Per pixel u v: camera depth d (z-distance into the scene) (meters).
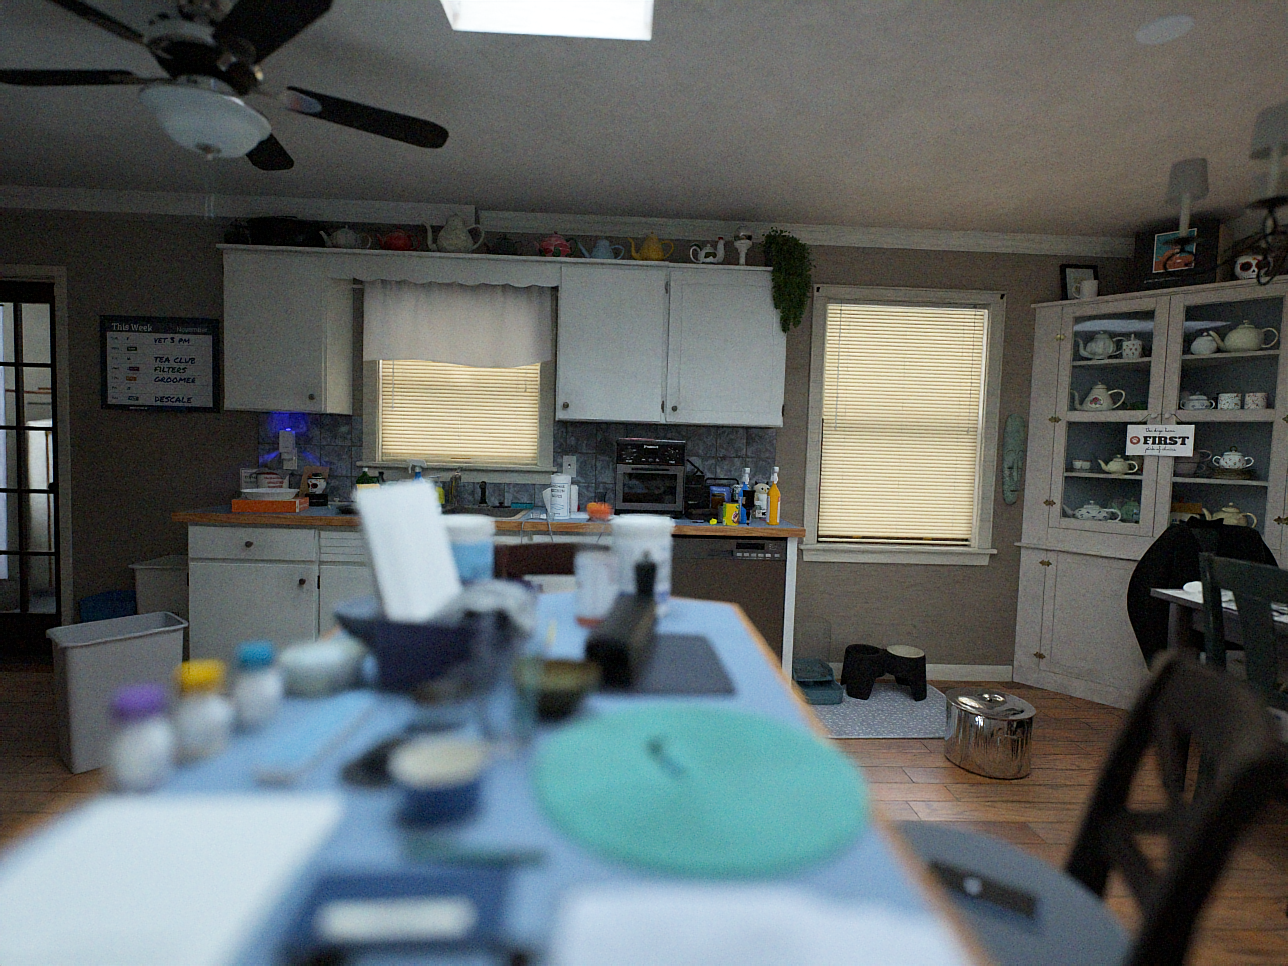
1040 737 2.986
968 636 3.698
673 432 3.566
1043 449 3.588
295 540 2.915
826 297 3.542
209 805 0.617
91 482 3.484
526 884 0.536
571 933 0.461
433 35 1.940
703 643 1.184
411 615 0.989
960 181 2.873
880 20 1.811
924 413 3.634
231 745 0.757
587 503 3.571
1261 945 1.746
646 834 0.601
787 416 3.592
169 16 1.710
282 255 3.157
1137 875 0.862
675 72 2.095
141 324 3.436
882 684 3.574
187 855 0.544
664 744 0.786
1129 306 3.304
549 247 3.173
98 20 1.582
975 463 3.685
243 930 0.464
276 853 0.550
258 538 2.909
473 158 2.788
